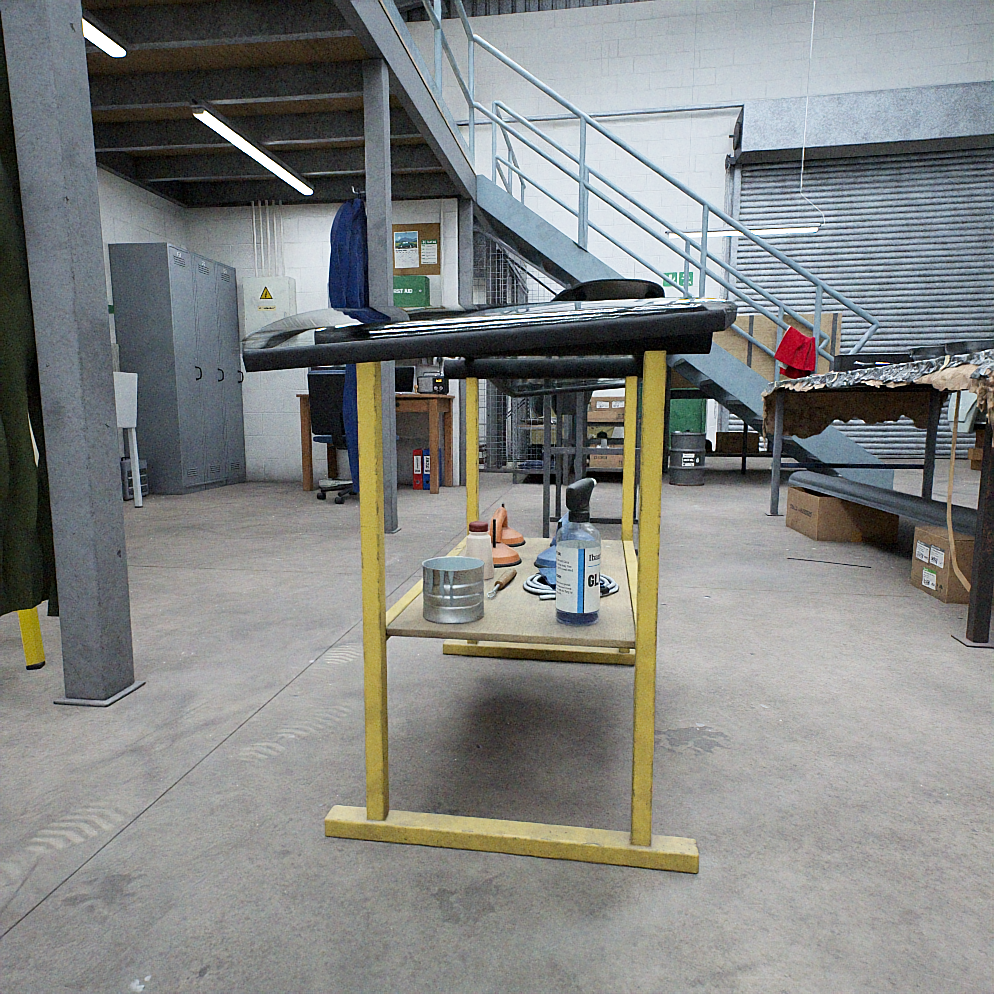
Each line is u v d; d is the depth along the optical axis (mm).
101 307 1525
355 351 550
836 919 918
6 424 1461
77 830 1107
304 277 5824
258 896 955
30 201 1436
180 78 3939
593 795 1196
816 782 1244
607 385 2113
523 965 838
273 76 3860
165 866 1018
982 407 1833
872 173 8516
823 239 8686
